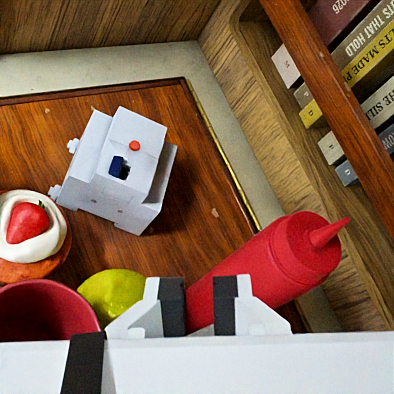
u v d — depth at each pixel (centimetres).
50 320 41.4
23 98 52.2
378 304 52.2
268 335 16.9
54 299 37.9
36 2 49.4
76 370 15.3
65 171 50.7
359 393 14.6
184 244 52.6
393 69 52.9
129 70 59.3
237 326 20.5
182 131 58.6
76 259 47.5
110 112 55.8
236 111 62.4
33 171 49.4
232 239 55.2
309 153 57.2
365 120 47.4
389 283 53.9
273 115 57.6
